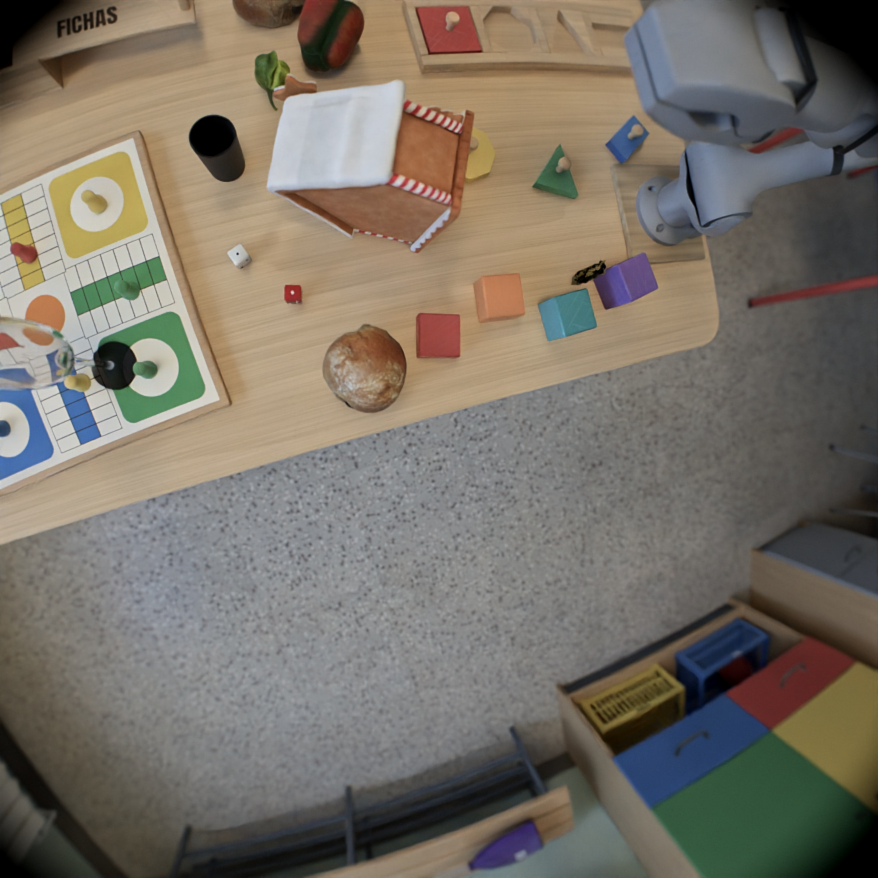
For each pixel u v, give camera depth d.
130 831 1.221
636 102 0.496
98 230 0.376
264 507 1.162
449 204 0.352
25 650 1.051
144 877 1.265
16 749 1.066
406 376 0.490
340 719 1.327
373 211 0.383
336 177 0.316
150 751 1.194
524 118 0.468
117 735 1.160
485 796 1.398
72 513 0.426
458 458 1.268
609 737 1.506
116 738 1.160
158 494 0.448
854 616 1.188
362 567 1.256
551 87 0.468
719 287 1.393
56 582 1.051
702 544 1.564
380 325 0.474
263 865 1.248
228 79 0.387
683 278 0.555
